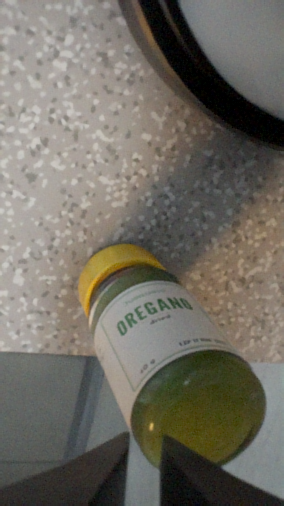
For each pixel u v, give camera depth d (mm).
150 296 220
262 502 106
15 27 223
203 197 274
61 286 270
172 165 264
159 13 219
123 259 254
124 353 204
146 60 243
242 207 282
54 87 236
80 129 245
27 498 98
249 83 201
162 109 253
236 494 110
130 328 210
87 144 249
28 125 239
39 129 240
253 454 764
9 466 1440
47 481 109
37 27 225
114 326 218
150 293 222
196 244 283
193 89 230
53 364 1366
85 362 1390
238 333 310
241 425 197
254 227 289
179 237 278
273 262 300
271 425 736
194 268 287
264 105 212
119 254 259
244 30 176
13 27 223
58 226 259
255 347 317
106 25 233
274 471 719
